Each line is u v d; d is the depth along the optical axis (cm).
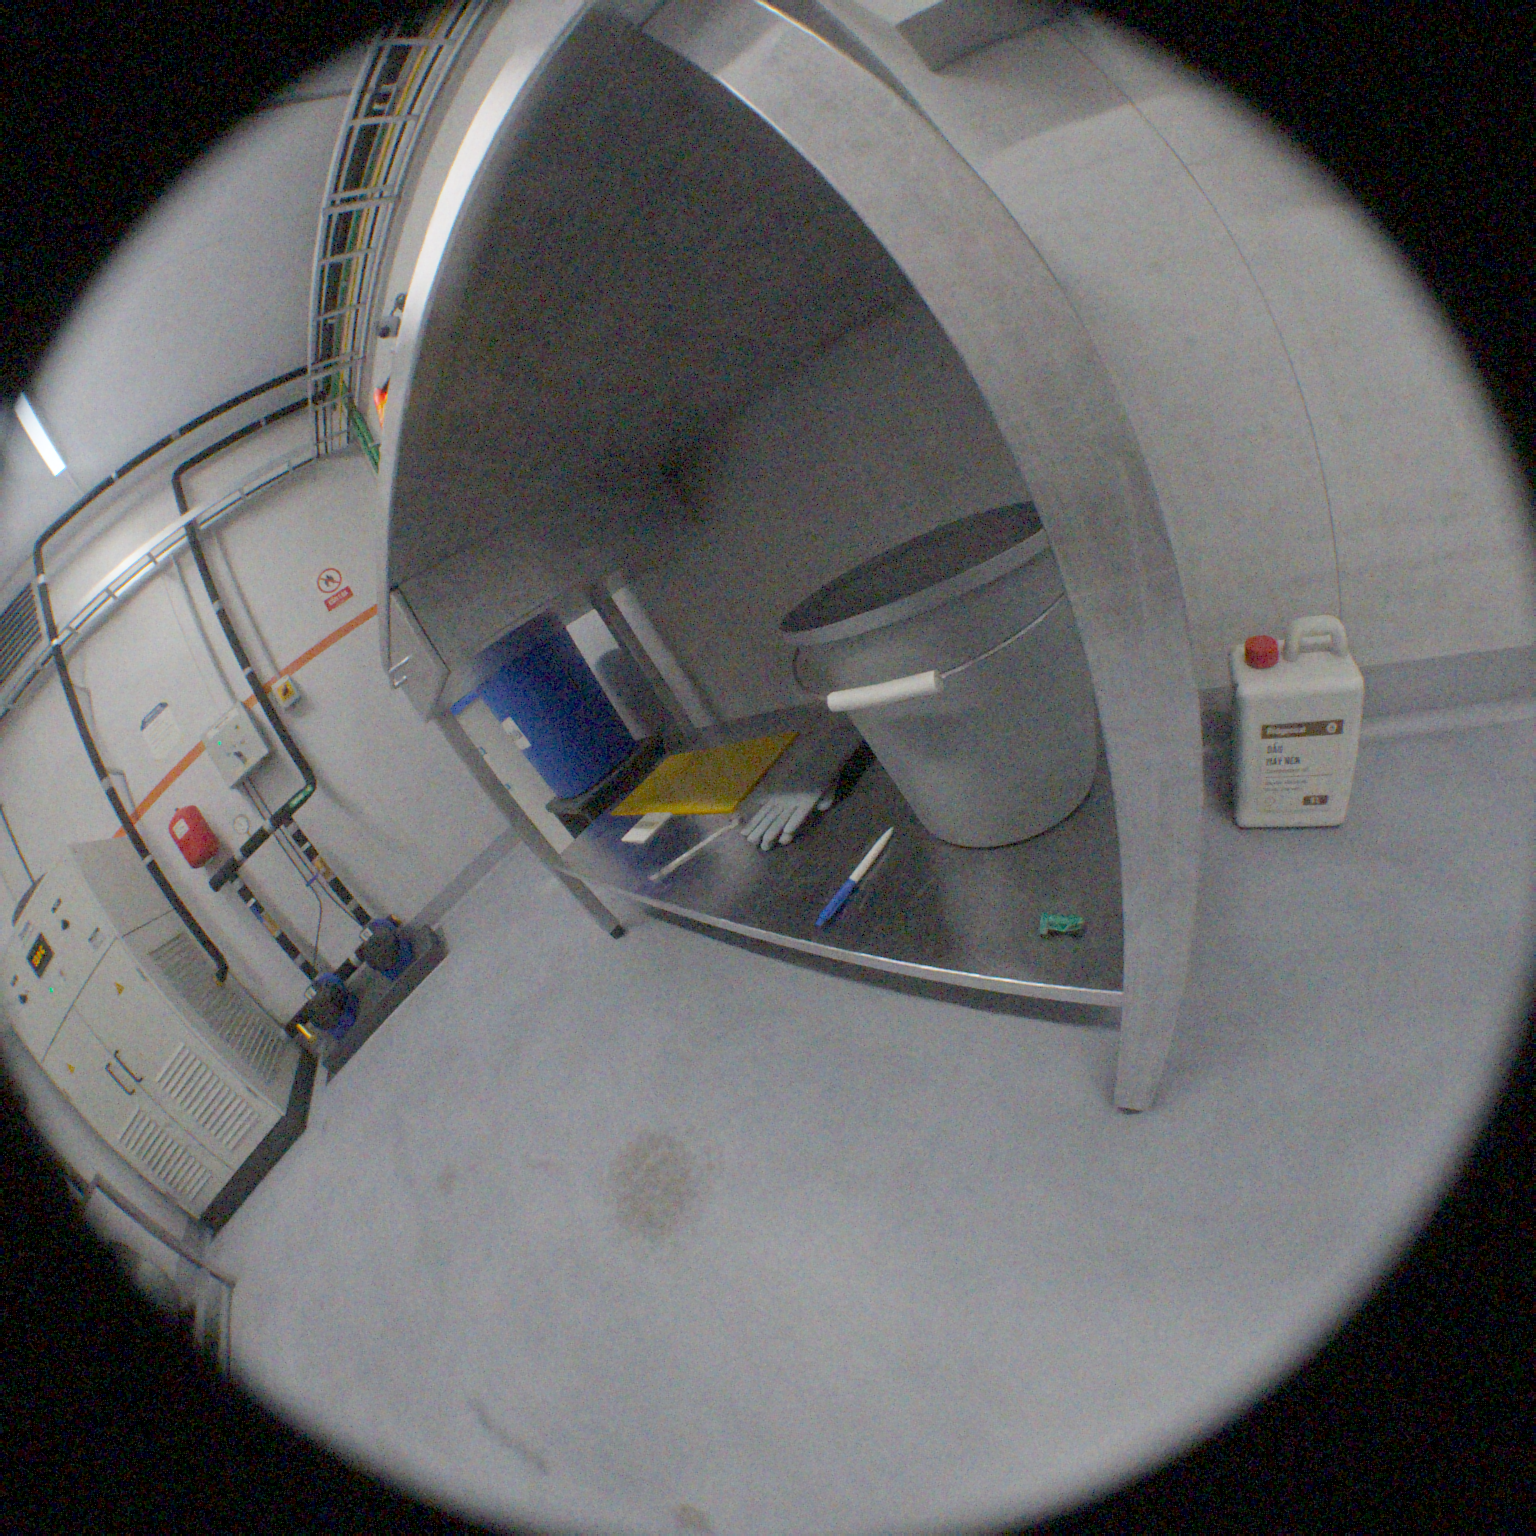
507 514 56.0
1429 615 19.2
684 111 8.7
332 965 161.1
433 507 39.2
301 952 151.0
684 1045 73.0
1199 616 50.3
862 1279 29.2
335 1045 124.7
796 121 6.0
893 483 69.1
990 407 10.8
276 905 146.2
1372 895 23.3
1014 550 26.5
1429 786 21.0
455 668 55.5
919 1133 42.5
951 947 35.4
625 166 11.7
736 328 38.9
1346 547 27.4
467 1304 33.0
